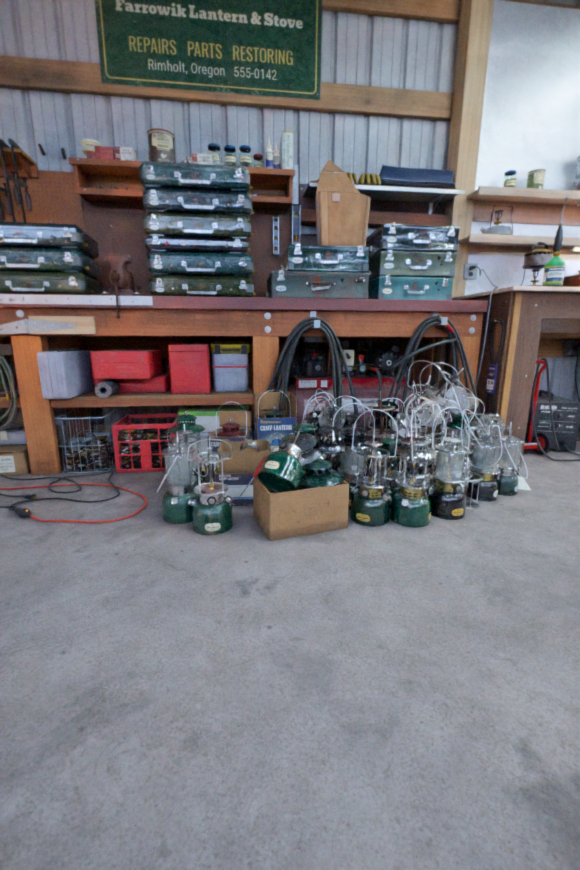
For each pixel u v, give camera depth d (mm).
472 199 2605
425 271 2275
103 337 2641
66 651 938
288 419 2016
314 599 1128
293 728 753
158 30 2305
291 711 787
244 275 2114
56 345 2615
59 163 2425
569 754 706
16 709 791
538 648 949
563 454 2569
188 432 1746
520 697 819
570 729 752
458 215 2617
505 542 1448
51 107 2355
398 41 2505
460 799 637
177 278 2065
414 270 2266
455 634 994
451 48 2552
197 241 2037
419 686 845
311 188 2440
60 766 685
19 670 884
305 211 2520
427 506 1563
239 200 2019
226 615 1061
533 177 2536
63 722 764
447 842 582
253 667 893
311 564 1304
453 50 2555
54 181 2390
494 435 1799
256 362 2177
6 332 1948
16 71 2266
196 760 695
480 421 1922
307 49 2419
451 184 2530
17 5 2244
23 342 2008
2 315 1969
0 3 2220
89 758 698
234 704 802
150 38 2308
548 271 2200
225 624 1028
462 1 2445
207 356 2197
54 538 1471
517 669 889
